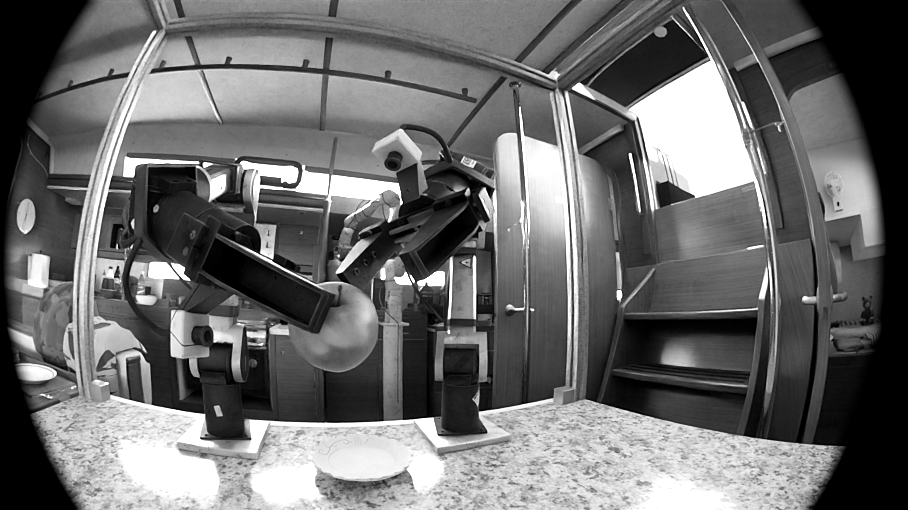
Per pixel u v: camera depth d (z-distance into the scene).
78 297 0.323
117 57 0.712
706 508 0.192
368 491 0.324
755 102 0.811
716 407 0.839
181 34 0.456
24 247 0.751
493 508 0.294
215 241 0.147
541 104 1.550
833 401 0.783
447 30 1.069
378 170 2.051
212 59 1.016
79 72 0.615
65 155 1.040
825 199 1.008
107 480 0.149
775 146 0.759
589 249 1.585
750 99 0.833
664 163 1.834
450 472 0.389
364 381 1.963
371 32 0.614
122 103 0.377
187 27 0.443
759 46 0.306
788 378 0.588
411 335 2.117
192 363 0.364
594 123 1.666
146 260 1.757
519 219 1.436
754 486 0.181
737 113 0.445
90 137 1.114
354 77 1.261
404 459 0.390
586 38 1.008
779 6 0.393
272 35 0.982
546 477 0.358
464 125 1.788
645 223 1.508
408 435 0.524
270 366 1.527
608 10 0.842
